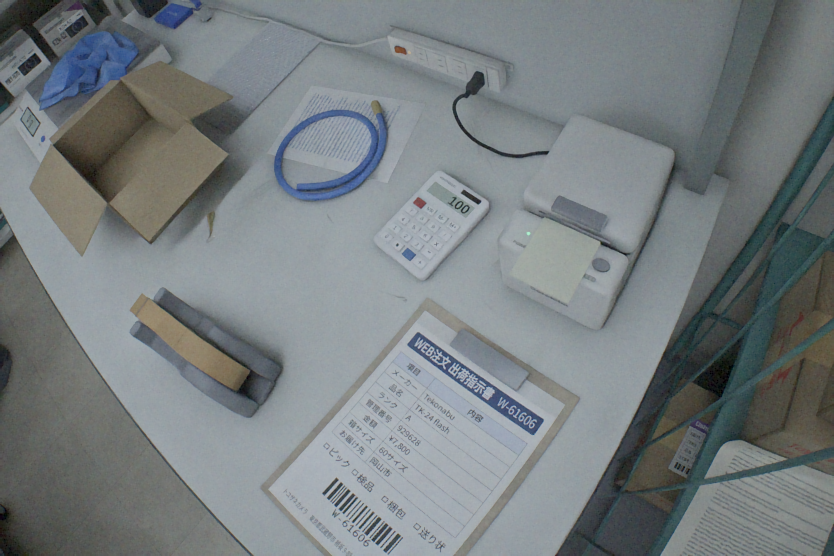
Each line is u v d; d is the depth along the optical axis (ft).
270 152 2.883
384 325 2.079
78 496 3.915
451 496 1.557
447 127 2.759
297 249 2.416
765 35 1.632
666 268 1.987
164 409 1.944
